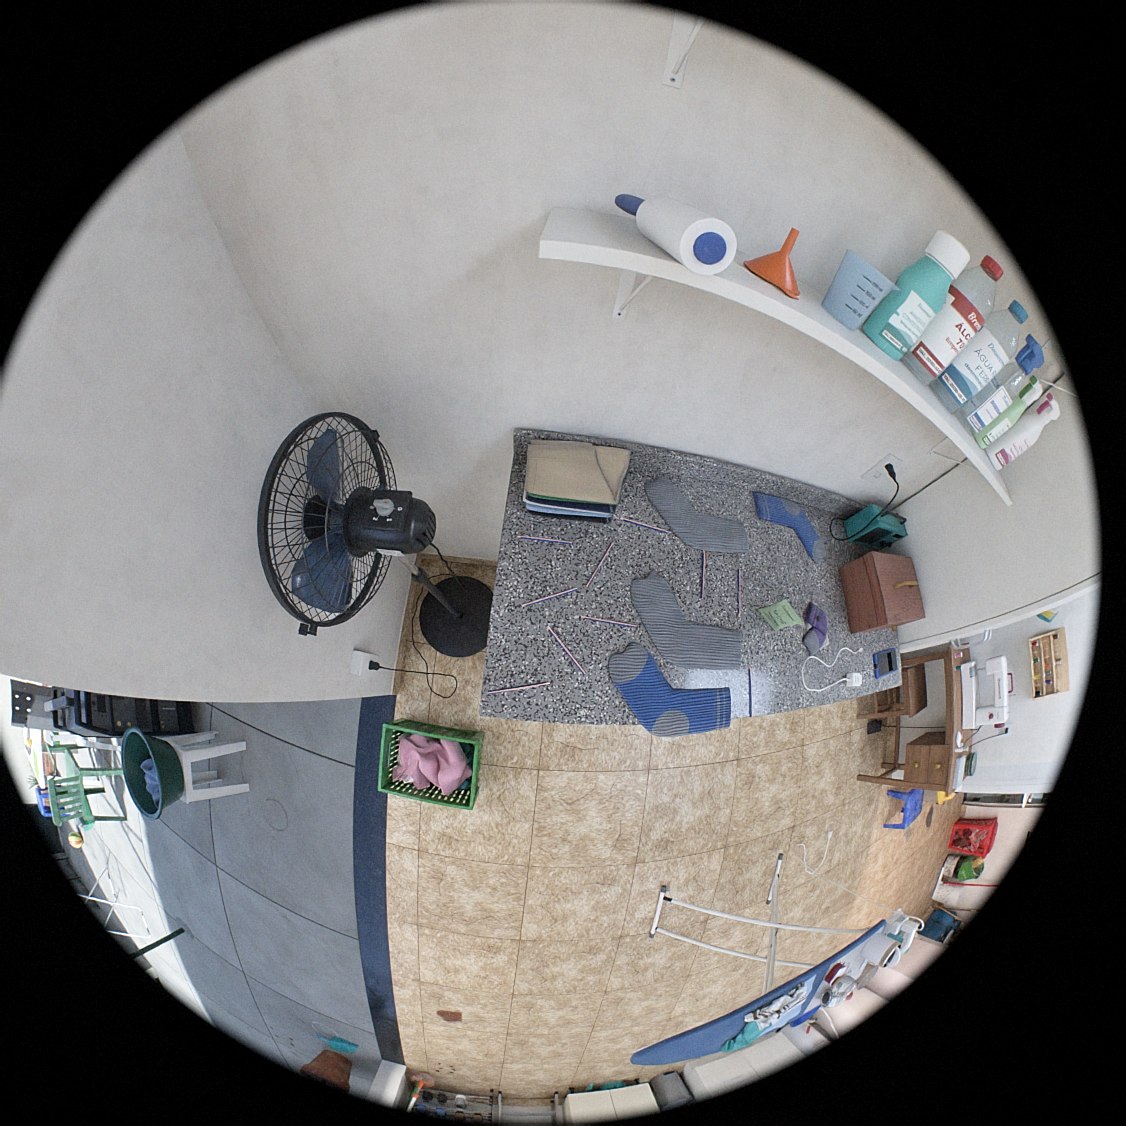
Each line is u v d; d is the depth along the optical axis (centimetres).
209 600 38.3
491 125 14.4
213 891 64.2
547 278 36.2
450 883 99.4
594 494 59.9
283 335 41.5
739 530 68.0
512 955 81.8
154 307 14.5
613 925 90.8
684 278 18.8
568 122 13.9
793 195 14.5
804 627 61.0
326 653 78.8
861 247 15.5
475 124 14.1
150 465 23.5
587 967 78.0
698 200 20.7
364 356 49.8
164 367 20.9
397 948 77.3
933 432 35.8
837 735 126.3
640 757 127.4
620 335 44.4
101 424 13.4
